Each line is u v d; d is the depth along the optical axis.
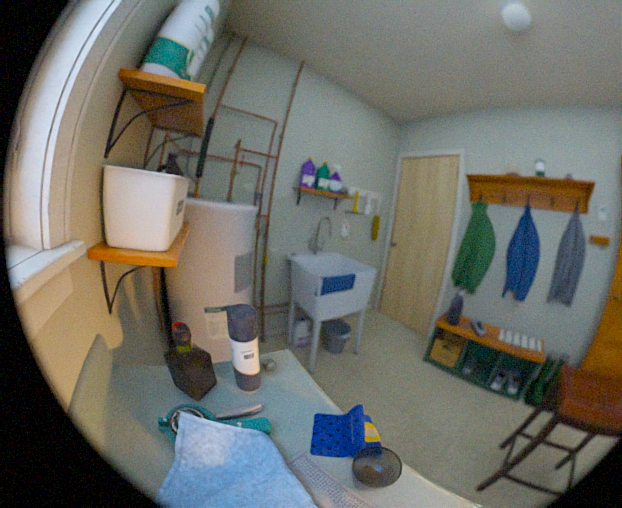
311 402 0.290
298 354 1.398
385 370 1.337
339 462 0.157
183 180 0.403
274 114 1.408
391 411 0.898
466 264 1.659
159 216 0.288
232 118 1.192
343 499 0.086
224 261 0.792
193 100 0.322
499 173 1.548
